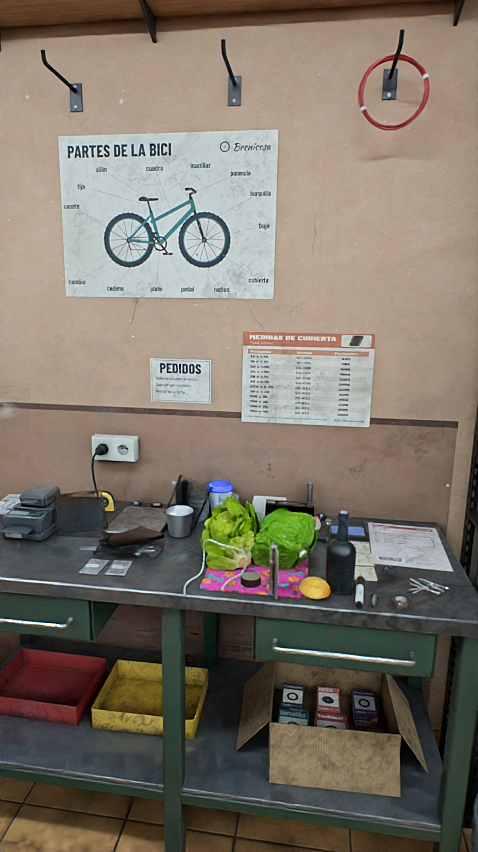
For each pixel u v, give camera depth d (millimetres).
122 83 1649
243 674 1897
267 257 1689
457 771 1302
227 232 1691
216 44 1588
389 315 1673
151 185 1696
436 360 1680
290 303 1710
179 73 1620
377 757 1454
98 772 1486
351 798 1419
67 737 1606
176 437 1859
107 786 1472
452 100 1528
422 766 1523
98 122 1683
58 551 1522
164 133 1658
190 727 1593
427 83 1428
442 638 1867
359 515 1820
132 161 1690
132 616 2032
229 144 1637
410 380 1704
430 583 1355
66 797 1724
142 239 1735
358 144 1587
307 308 1705
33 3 1525
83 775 1481
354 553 1300
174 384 1818
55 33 1648
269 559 1421
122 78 1646
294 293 1702
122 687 1816
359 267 1657
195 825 1637
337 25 1532
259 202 1659
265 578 1379
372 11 1513
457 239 1600
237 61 1590
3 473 1988
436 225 1601
